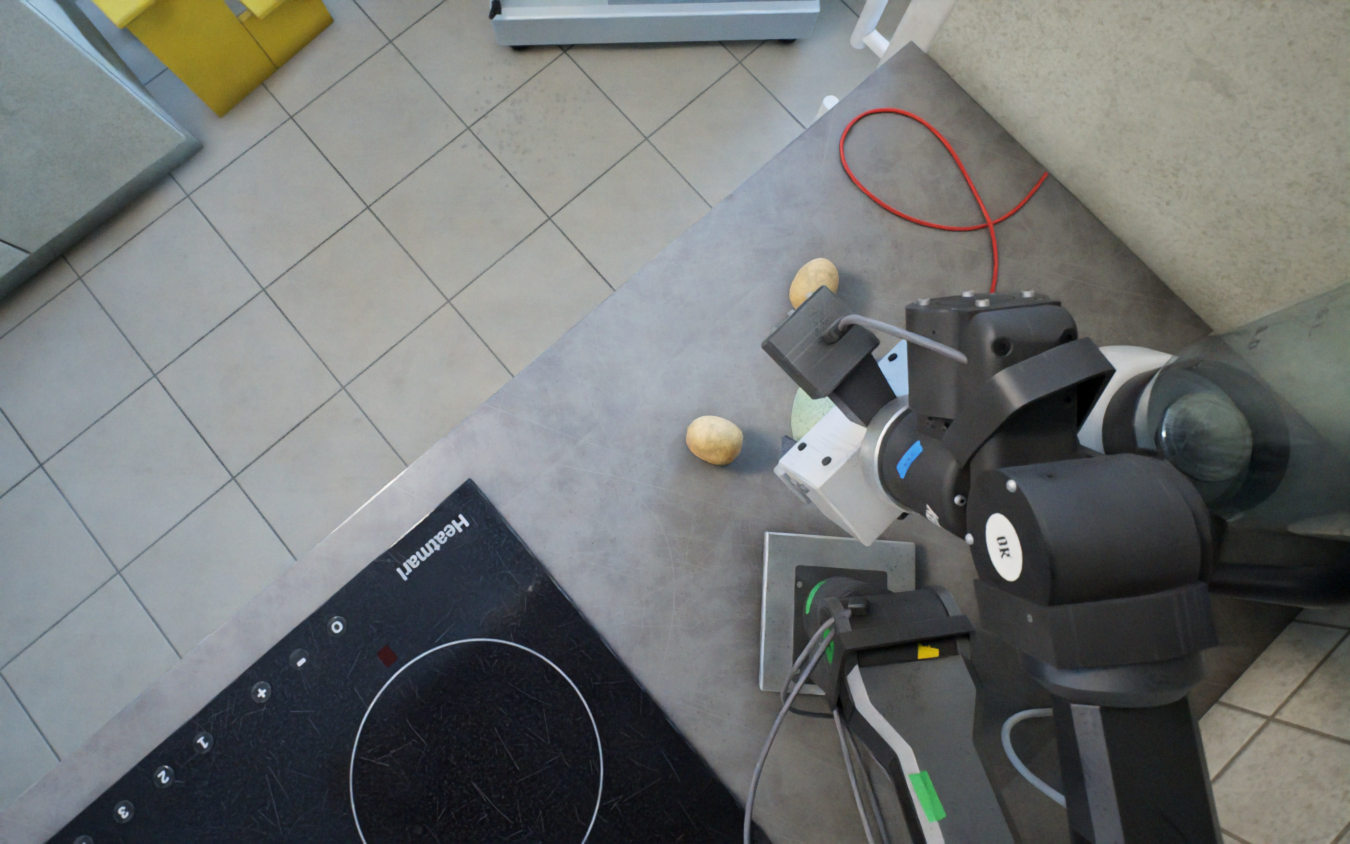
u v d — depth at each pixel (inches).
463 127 66.35
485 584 24.28
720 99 66.81
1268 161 20.56
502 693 23.68
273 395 62.05
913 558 24.04
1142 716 9.25
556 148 65.98
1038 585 9.29
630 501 25.00
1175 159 22.77
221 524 60.17
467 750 23.38
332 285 63.75
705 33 63.88
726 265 26.47
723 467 25.20
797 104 66.72
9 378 62.33
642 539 24.78
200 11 57.69
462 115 66.56
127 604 59.07
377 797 23.14
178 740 23.44
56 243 63.03
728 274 26.41
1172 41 20.41
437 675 23.78
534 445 25.34
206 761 23.33
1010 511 9.77
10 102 48.88
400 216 64.86
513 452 25.29
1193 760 9.19
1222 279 24.38
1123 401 18.92
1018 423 10.96
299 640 23.97
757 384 25.71
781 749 23.61
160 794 23.16
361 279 63.84
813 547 24.11
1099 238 26.64
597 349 25.93
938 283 26.35
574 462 25.23
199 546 59.86
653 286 26.34
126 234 64.58
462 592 24.24
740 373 25.78
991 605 10.51
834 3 68.52
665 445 25.33
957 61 27.07
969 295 13.08
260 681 23.71
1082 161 25.64
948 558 24.66
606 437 25.38
